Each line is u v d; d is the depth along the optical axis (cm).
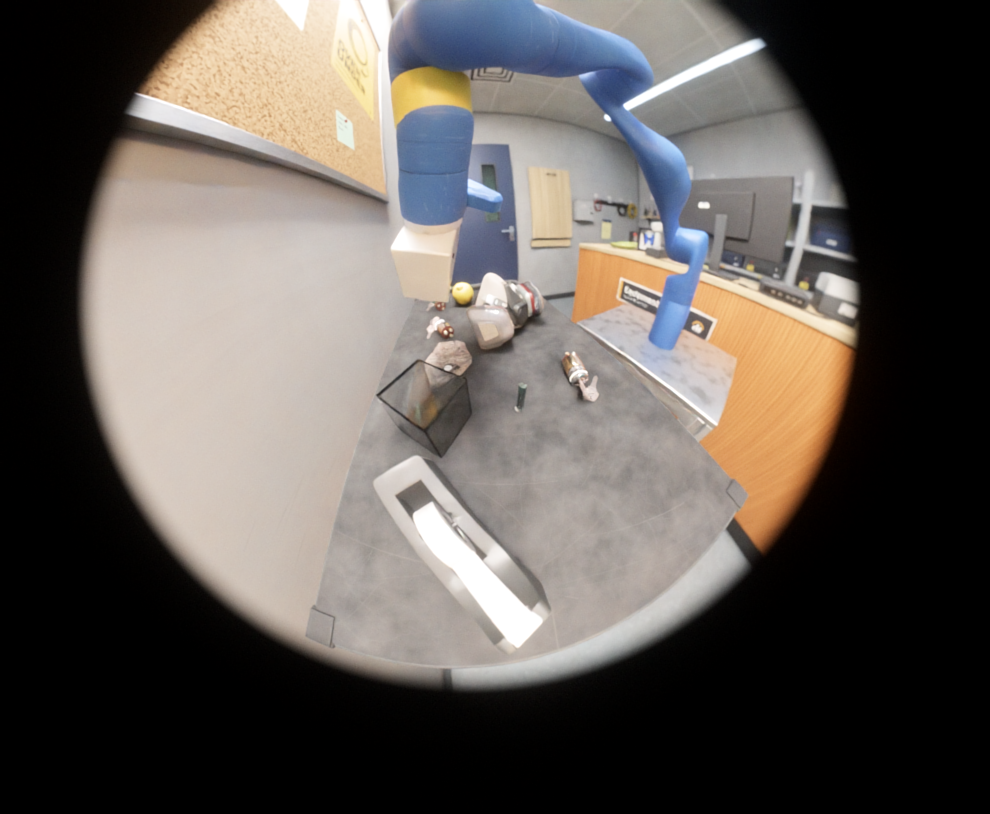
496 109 137.5
